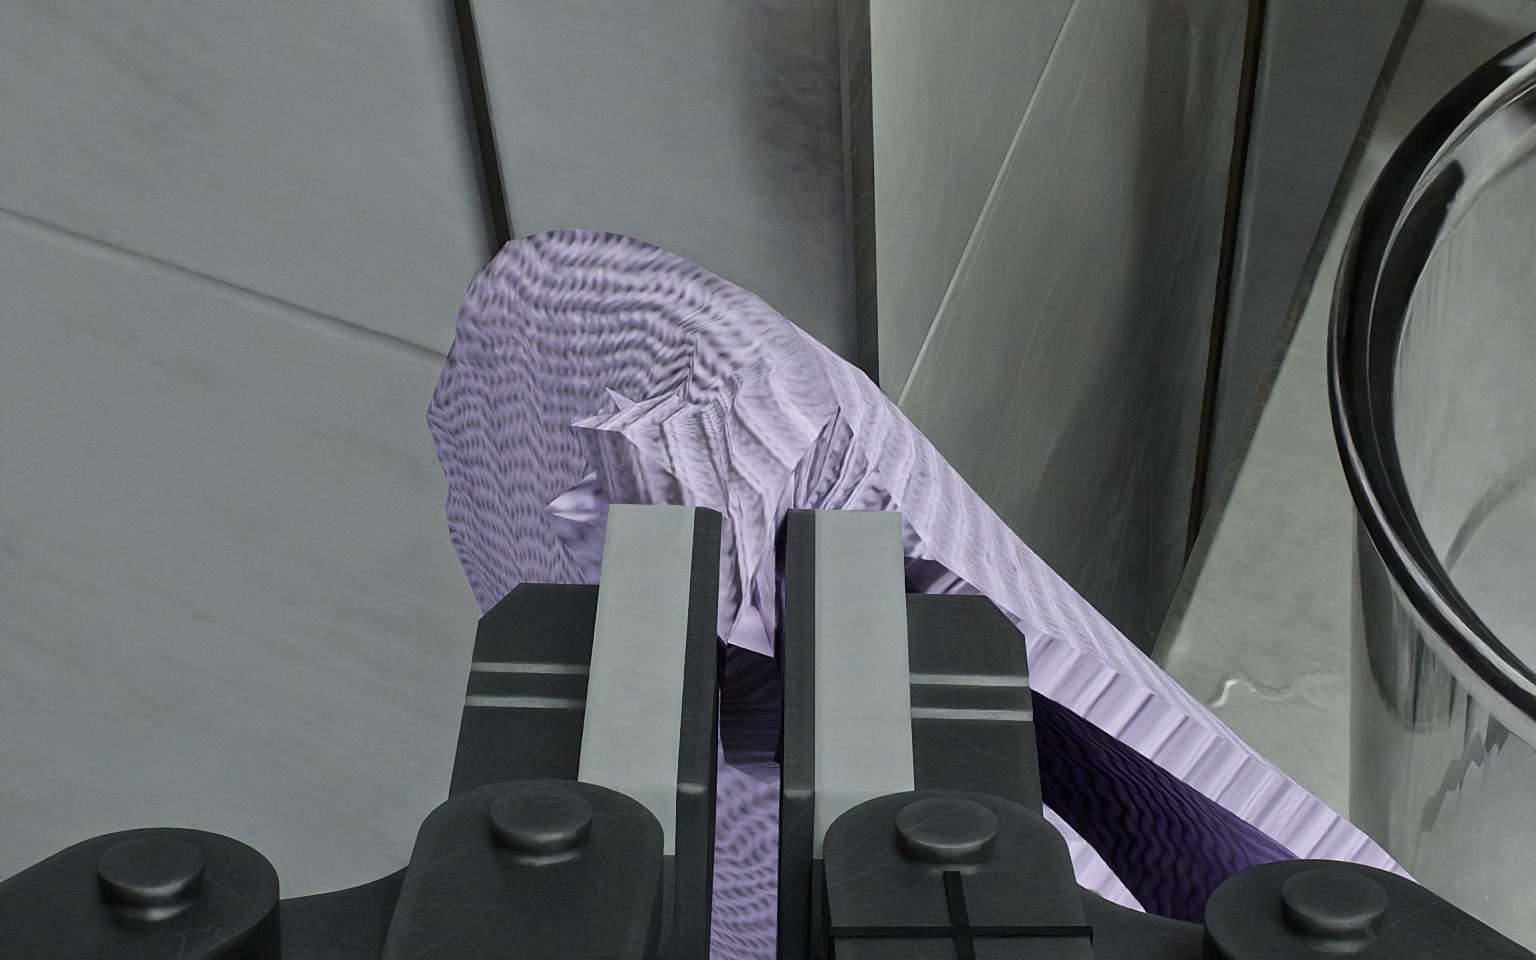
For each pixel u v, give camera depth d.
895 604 0.221
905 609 0.221
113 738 0.627
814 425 0.234
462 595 0.526
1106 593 0.704
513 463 0.308
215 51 0.425
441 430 0.333
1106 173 0.556
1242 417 0.754
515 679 0.221
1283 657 0.512
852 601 0.222
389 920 0.197
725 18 0.381
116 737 0.626
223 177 0.449
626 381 0.270
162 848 0.190
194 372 0.499
